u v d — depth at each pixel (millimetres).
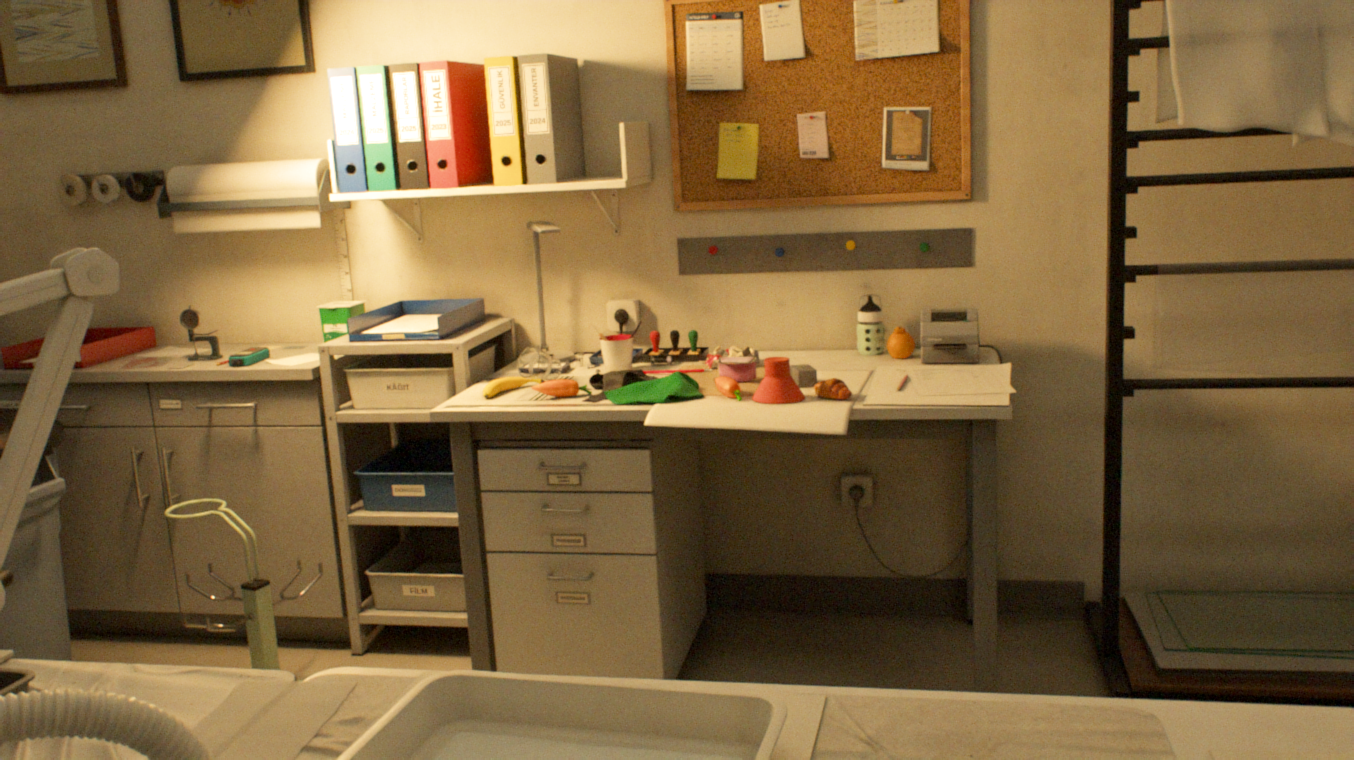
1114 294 2778
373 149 3145
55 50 3587
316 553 3301
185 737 716
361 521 3240
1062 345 3183
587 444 2822
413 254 3499
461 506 2890
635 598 2852
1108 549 2897
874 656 3140
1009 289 3181
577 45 3283
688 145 3265
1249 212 3027
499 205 3417
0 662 1512
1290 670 2743
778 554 3457
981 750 1179
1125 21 2660
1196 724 1207
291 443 3249
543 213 3396
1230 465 3158
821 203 3218
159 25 3516
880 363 3078
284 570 3332
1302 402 3091
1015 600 3332
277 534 3314
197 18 3477
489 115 3065
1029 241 3147
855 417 2619
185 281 3665
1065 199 3109
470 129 3202
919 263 3210
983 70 3087
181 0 3476
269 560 3335
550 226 3169
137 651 3435
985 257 3178
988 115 3106
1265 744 1163
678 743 1209
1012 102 3088
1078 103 3057
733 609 3492
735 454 3423
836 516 3400
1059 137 3082
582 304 3426
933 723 1237
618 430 2785
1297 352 3070
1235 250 3051
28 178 3703
